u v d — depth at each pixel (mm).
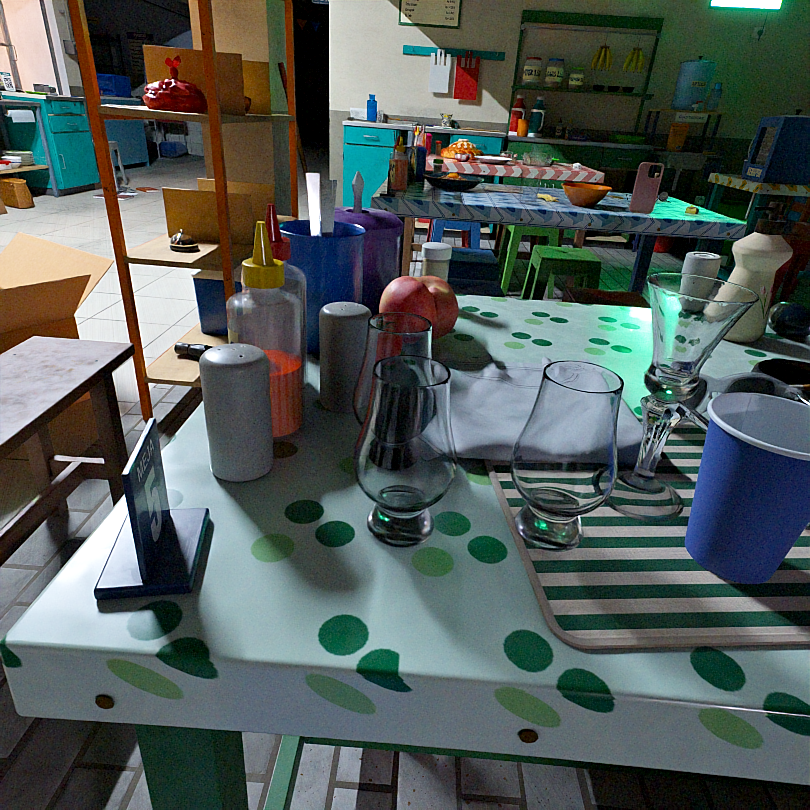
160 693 298
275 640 298
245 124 2428
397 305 641
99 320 2754
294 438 479
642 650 309
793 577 365
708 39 4877
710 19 4816
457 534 383
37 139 5431
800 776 303
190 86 1604
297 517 387
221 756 395
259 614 312
